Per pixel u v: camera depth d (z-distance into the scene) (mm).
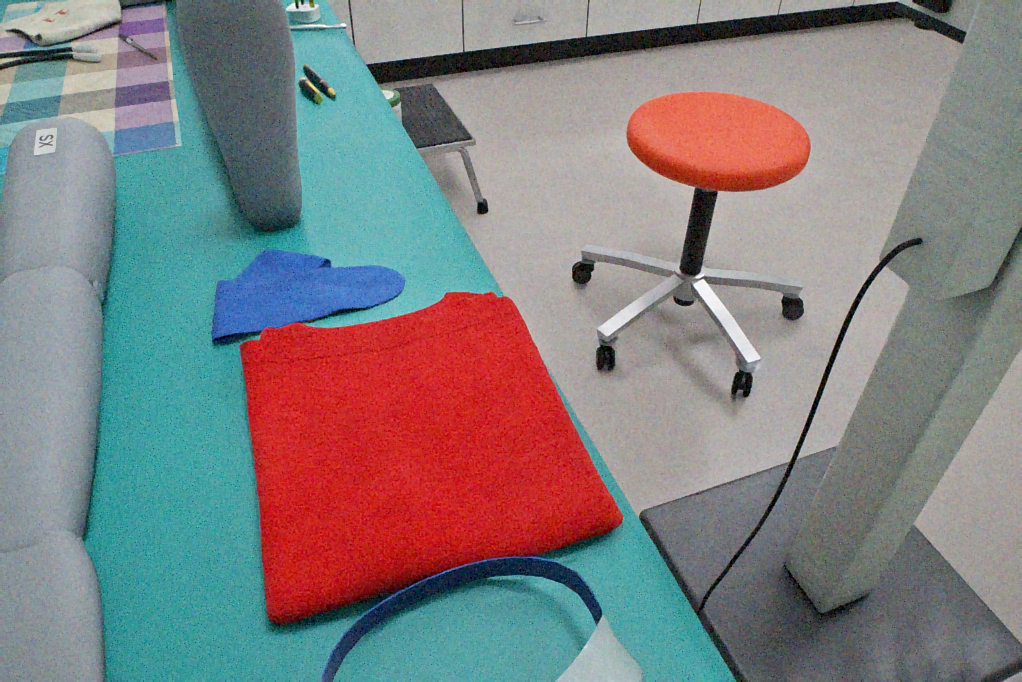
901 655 1109
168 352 658
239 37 663
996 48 600
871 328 1786
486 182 2269
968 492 1425
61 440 517
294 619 464
